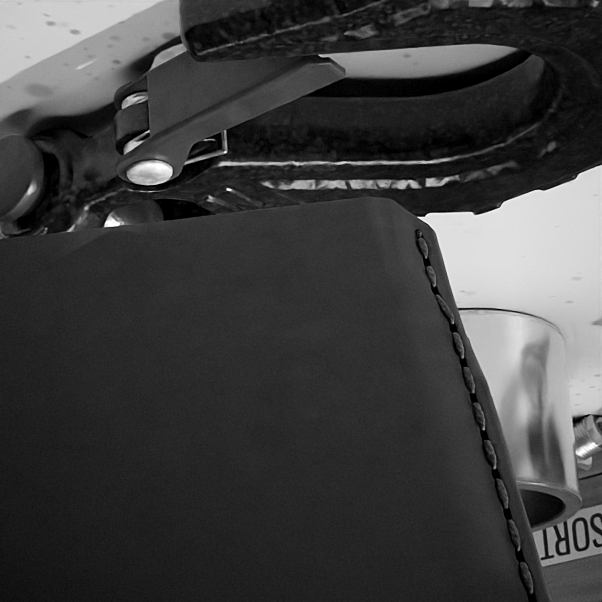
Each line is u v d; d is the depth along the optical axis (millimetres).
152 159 328
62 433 182
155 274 199
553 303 461
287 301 196
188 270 200
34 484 178
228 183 339
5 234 352
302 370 188
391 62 341
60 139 351
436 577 168
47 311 196
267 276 199
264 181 339
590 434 546
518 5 286
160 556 170
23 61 334
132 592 167
